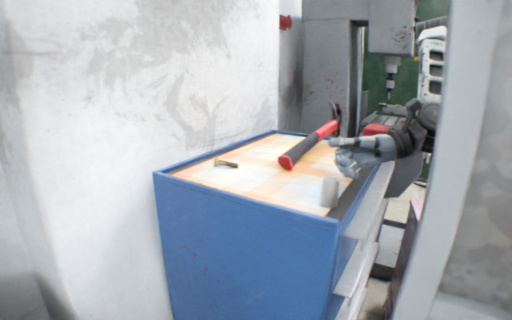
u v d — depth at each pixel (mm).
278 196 519
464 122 244
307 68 1630
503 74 230
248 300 553
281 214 460
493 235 263
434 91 558
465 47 228
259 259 509
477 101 233
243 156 753
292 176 615
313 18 1581
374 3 1374
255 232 498
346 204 485
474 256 278
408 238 1071
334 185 461
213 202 536
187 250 617
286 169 657
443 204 271
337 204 486
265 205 473
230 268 556
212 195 535
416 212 1032
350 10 1457
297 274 471
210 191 533
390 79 1523
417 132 504
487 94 241
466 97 238
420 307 306
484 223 266
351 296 468
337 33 1485
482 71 225
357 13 1441
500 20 221
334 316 579
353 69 1590
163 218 636
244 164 691
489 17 212
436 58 614
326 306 478
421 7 2025
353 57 1572
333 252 427
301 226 445
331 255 427
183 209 589
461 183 257
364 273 749
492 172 253
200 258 599
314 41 1567
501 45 225
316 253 441
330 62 1549
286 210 454
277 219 467
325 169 656
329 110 1621
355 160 565
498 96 236
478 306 278
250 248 514
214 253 571
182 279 659
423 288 300
